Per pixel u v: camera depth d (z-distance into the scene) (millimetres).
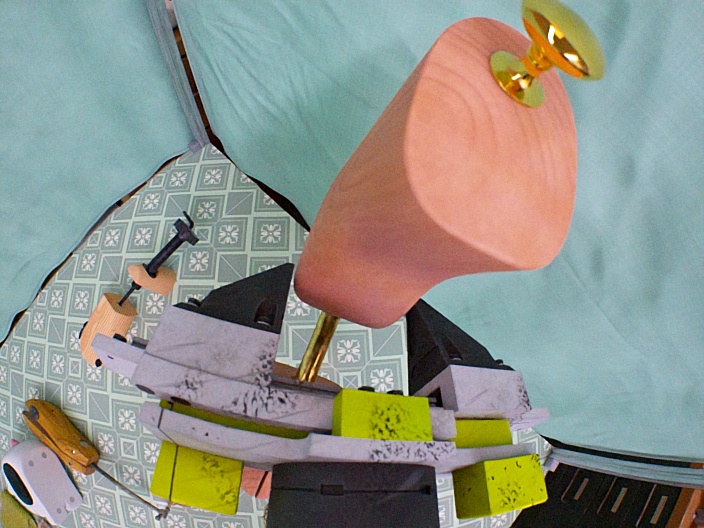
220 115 385
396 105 59
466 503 77
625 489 488
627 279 133
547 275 192
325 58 187
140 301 387
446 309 352
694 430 129
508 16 95
